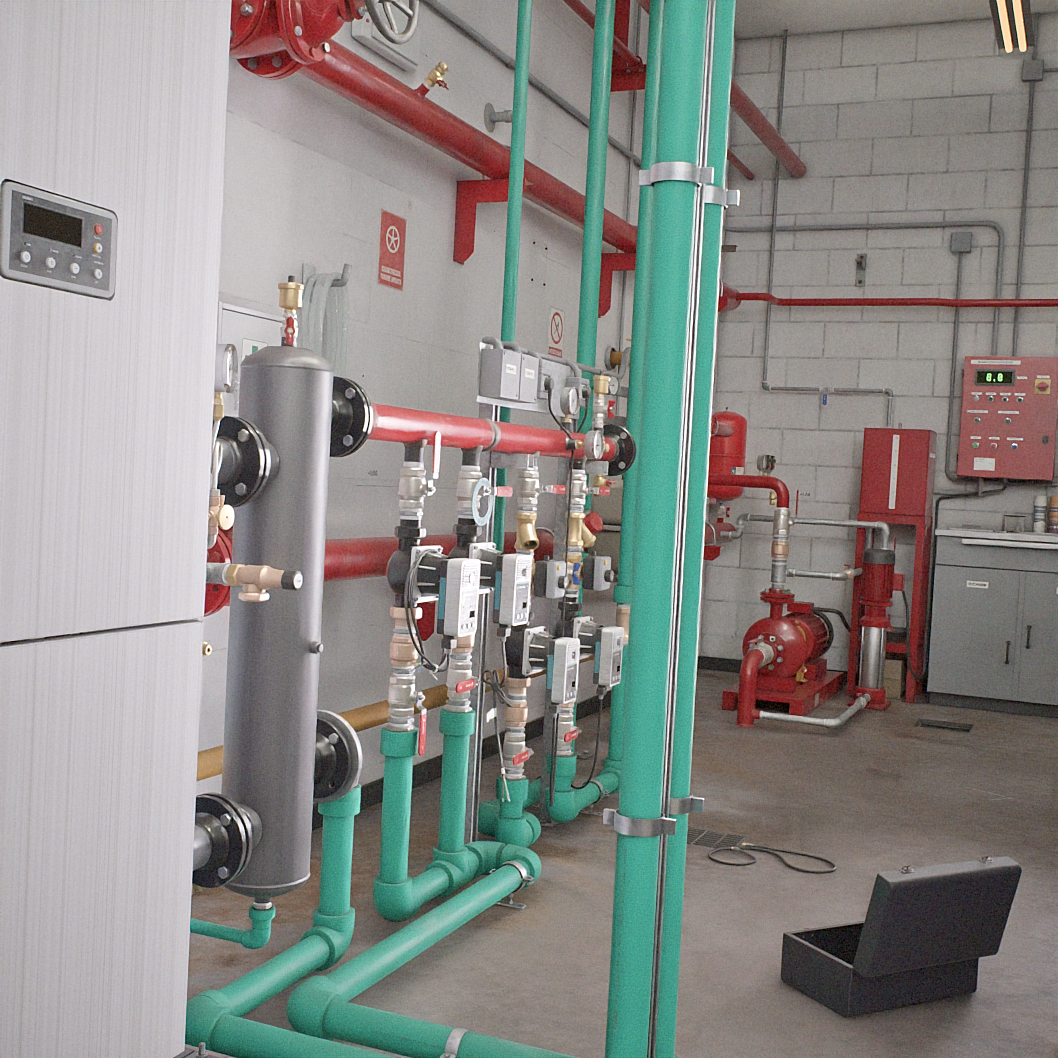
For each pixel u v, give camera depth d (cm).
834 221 719.8
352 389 253.7
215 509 212.1
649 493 188.7
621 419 527.7
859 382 715.5
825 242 721.9
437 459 287.1
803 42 725.4
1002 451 668.0
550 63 500.1
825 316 722.4
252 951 280.2
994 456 669.5
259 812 236.3
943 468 698.6
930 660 662.0
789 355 730.5
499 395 327.5
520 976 274.3
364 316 385.5
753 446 739.2
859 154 714.1
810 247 725.2
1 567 149.7
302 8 291.3
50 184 152.9
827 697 661.6
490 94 453.8
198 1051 191.2
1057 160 674.6
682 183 186.8
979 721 624.6
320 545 240.6
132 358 167.8
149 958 178.5
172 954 183.1
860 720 609.1
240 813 227.0
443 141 387.9
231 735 238.2
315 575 239.5
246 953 278.9
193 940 284.8
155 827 177.9
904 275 705.4
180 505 178.5
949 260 696.2
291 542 235.4
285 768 237.2
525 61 366.2
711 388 203.1
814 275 724.5
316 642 239.4
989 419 670.3
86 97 157.3
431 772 443.2
